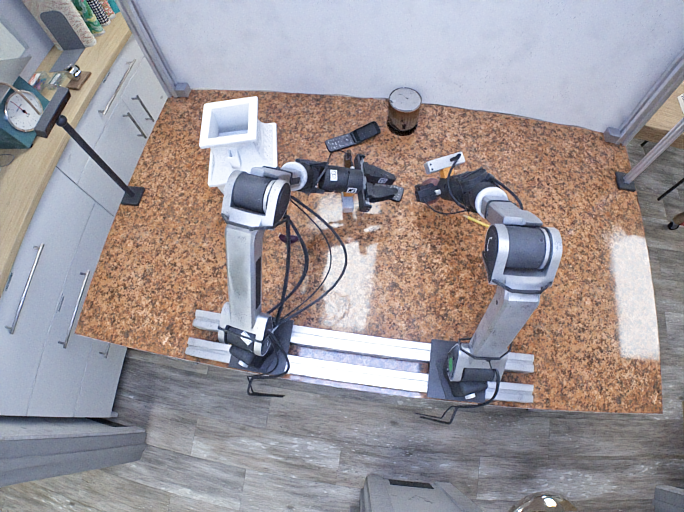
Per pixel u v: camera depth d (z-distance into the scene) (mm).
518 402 807
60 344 1163
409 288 921
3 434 797
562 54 878
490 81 1017
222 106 797
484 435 1472
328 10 888
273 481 1434
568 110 1047
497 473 1410
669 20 696
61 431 1039
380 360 858
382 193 874
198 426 1524
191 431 1516
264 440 1498
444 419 1506
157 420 1534
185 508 1391
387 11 869
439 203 1007
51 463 930
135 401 1566
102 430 1249
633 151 1993
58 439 980
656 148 858
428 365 850
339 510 1384
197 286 941
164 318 912
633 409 779
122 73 1310
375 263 949
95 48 1236
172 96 1204
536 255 475
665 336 1577
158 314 916
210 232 998
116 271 965
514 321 521
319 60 1046
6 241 929
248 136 760
